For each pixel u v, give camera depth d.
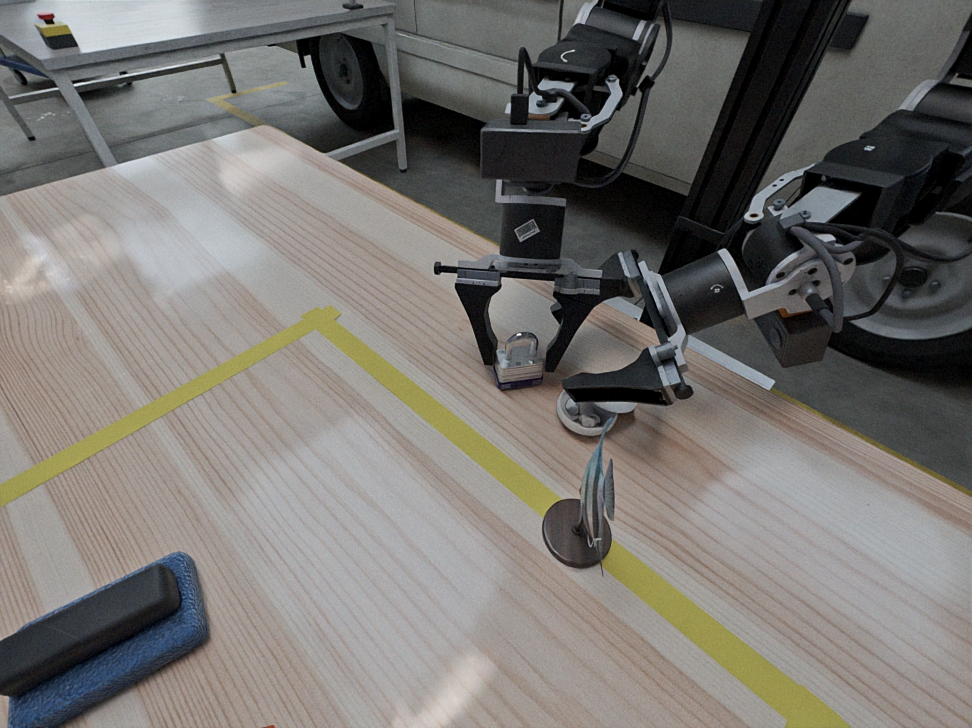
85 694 0.259
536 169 0.303
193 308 0.523
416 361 0.473
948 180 0.351
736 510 0.368
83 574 0.323
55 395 0.432
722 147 0.520
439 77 2.093
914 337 1.379
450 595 0.319
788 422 0.430
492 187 2.336
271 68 3.679
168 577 0.284
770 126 0.470
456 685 0.284
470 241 0.633
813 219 0.316
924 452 1.284
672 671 0.291
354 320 0.515
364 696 0.279
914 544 0.352
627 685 0.286
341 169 0.780
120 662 0.267
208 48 1.517
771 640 0.305
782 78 0.450
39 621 0.263
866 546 0.350
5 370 0.452
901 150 0.330
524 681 0.286
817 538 0.353
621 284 0.400
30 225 0.635
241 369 0.460
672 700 0.281
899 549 0.349
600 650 0.298
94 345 0.478
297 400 0.435
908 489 0.384
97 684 0.261
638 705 0.279
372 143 2.184
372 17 1.875
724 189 0.533
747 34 1.250
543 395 0.446
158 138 2.666
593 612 0.314
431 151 2.628
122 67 1.381
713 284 0.346
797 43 0.429
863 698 0.284
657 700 0.281
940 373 1.498
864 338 1.468
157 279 0.558
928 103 0.381
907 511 0.371
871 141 0.347
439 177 2.401
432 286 0.561
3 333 0.488
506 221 0.390
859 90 1.159
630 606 0.317
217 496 0.366
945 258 0.348
